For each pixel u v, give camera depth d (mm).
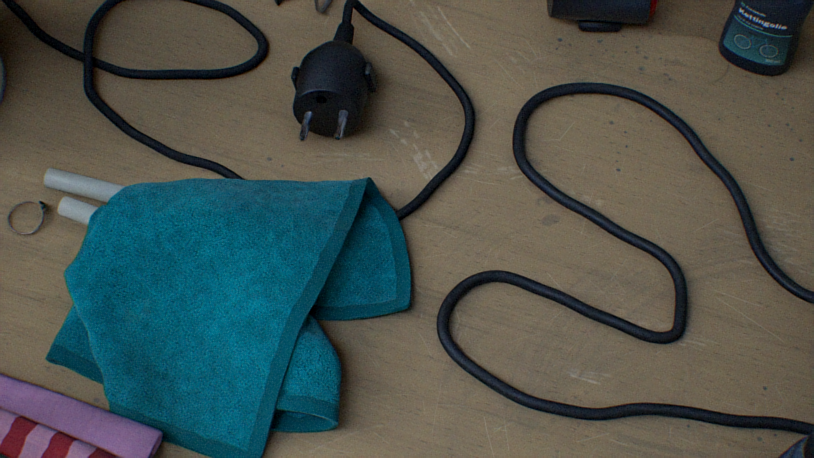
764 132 835
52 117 819
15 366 734
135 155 808
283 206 757
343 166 810
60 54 844
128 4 867
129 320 735
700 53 865
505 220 795
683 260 786
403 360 746
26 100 825
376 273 770
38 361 736
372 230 779
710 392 743
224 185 763
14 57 841
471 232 790
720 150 827
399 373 741
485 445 722
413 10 874
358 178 806
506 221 795
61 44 841
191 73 834
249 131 820
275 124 823
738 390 745
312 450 716
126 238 734
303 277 737
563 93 840
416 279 772
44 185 789
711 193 811
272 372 716
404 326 756
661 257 780
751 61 851
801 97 851
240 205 748
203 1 864
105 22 859
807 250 793
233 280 736
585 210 794
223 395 720
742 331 763
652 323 764
